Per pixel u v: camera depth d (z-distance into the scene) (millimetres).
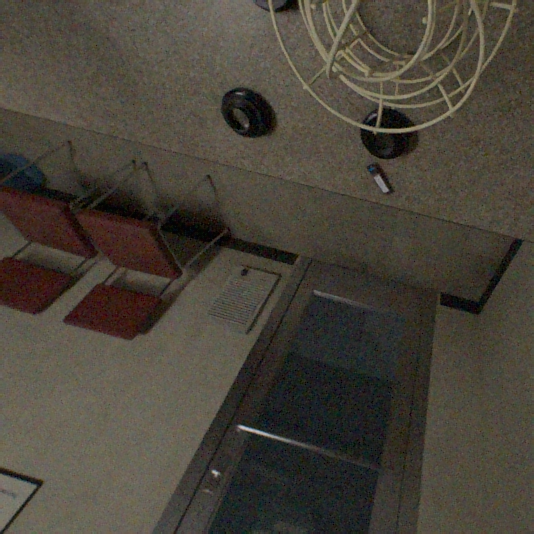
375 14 357
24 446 1287
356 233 1973
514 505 1138
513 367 1401
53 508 1175
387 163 478
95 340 1619
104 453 1308
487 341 1808
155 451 1337
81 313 1638
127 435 1361
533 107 385
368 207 1816
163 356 1612
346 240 2032
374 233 1940
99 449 1314
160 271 1776
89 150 1983
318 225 1996
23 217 1704
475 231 1768
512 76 368
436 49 285
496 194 474
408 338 1888
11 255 1893
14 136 2042
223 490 1288
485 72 372
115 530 1158
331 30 233
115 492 1230
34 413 1368
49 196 2269
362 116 438
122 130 544
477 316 2076
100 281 1858
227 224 2175
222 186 1948
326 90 425
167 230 2205
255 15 383
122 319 1630
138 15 412
